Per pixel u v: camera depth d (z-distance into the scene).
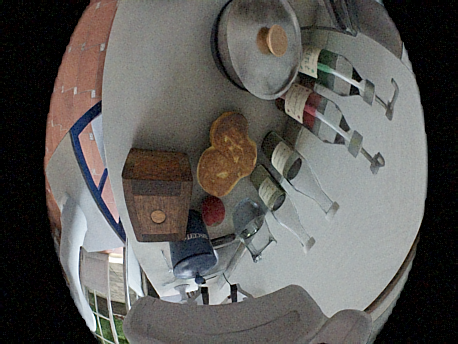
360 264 0.154
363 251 0.157
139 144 0.195
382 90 0.108
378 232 0.125
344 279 0.186
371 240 0.141
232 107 0.267
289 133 0.365
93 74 0.336
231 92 0.249
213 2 0.139
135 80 0.142
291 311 0.075
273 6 0.115
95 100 0.447
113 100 0.129
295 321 0.063
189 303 0.100
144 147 0.204
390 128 0.104
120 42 0.091
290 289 0.105
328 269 0.242
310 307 0.069
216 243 0.465
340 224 0.236
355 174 0.209
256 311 0.086
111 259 1.108
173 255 0.250
